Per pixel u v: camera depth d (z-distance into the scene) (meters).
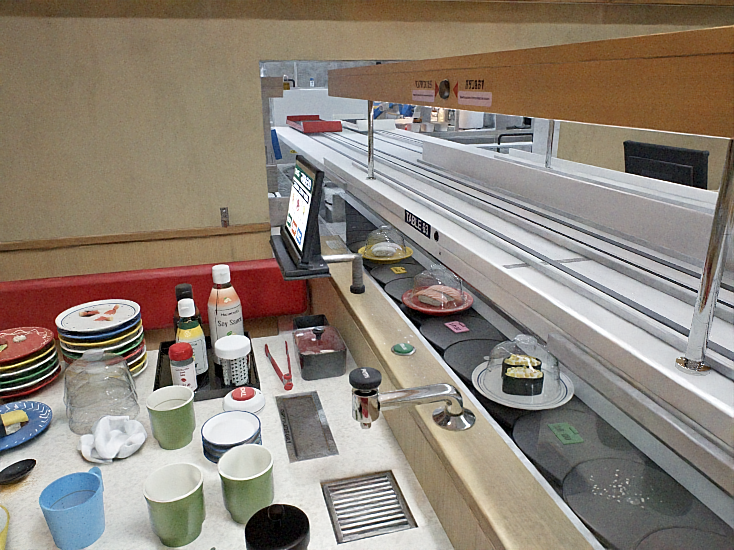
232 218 1.595
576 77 0.549
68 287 1.473
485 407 0.821
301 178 1.131
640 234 0.823
